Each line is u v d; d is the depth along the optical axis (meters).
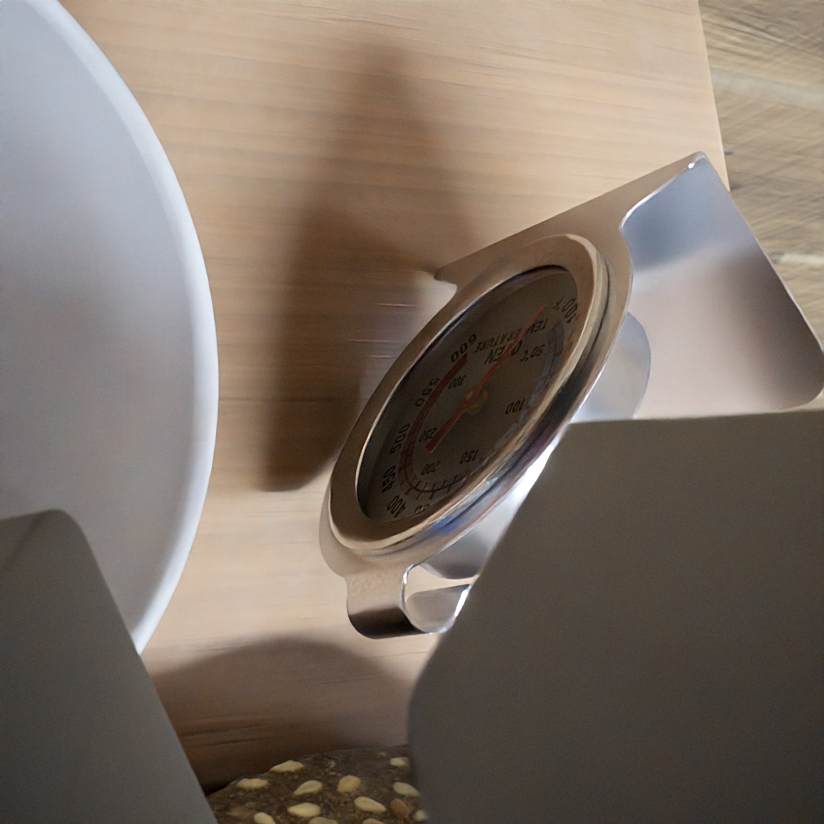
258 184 0.227
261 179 0.228
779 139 0.453
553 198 0.260
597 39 0.276
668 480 0.060
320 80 0.238
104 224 0.148
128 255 0.147
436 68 0.252
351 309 0.232
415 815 0.186
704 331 0.212
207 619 0.206
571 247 0.202
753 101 0.417
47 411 0.154
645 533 0.056
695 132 0.285
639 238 0.210
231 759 0.204
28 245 0.155
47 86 0.145
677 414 0.225
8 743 0.063
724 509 0.057
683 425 0.066
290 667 0.212
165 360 0.144
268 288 0.224
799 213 0.541
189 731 0.201
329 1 0.243
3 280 0.158
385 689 0.220
